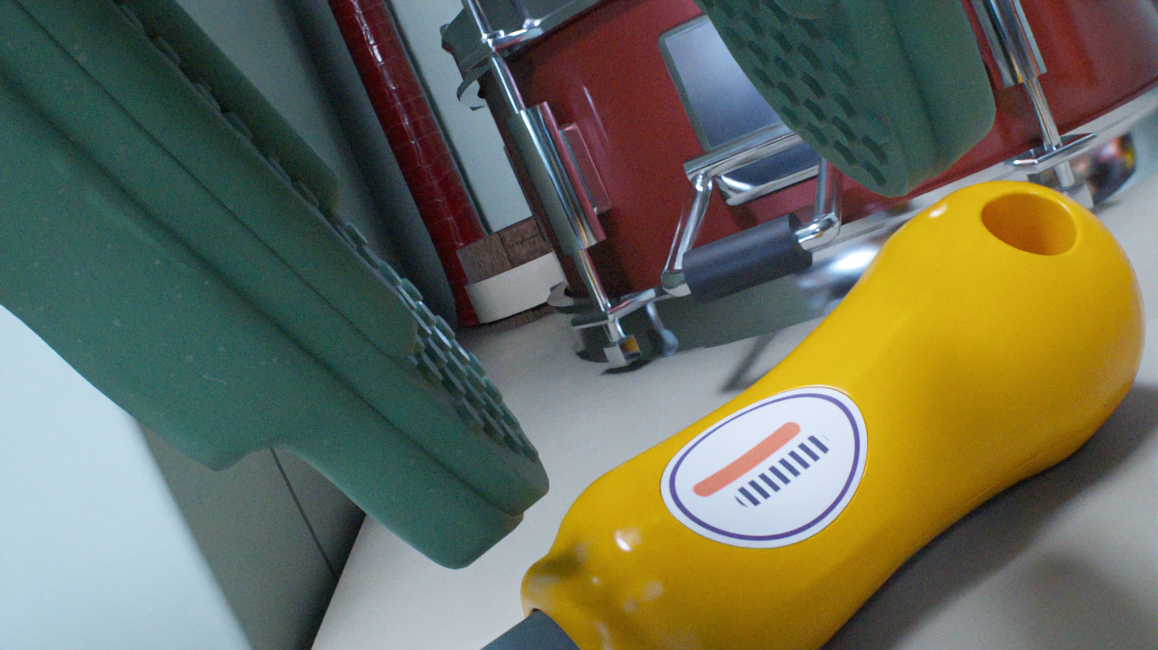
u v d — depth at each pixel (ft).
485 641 0.522
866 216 0.869
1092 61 0.882
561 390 1.091
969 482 0.371
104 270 0.179
